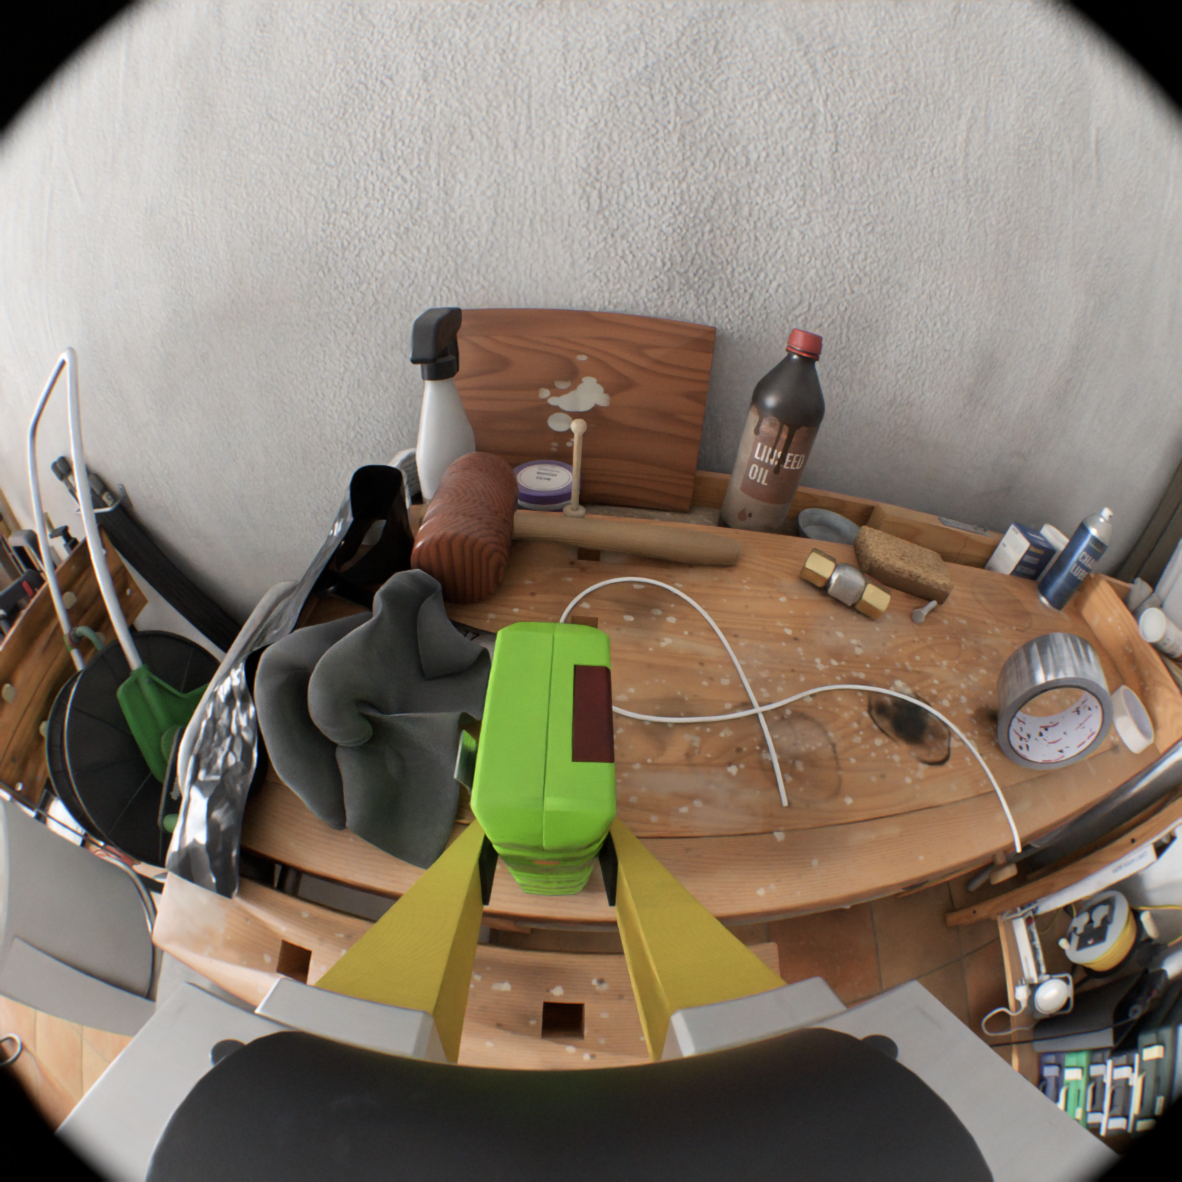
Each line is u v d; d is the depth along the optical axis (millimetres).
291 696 194
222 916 132
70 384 245
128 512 555
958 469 499
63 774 294
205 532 611
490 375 429
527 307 399
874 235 300
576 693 120
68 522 544
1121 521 493
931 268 311
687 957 67
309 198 268
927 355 392
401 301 383
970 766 237
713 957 66
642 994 71
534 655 128
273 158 215
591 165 283
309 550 649
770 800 225
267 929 137
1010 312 313
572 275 373
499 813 94
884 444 492
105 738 308
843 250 323
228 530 609
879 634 331
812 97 193
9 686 245
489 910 173
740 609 338
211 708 195
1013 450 456
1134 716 253
